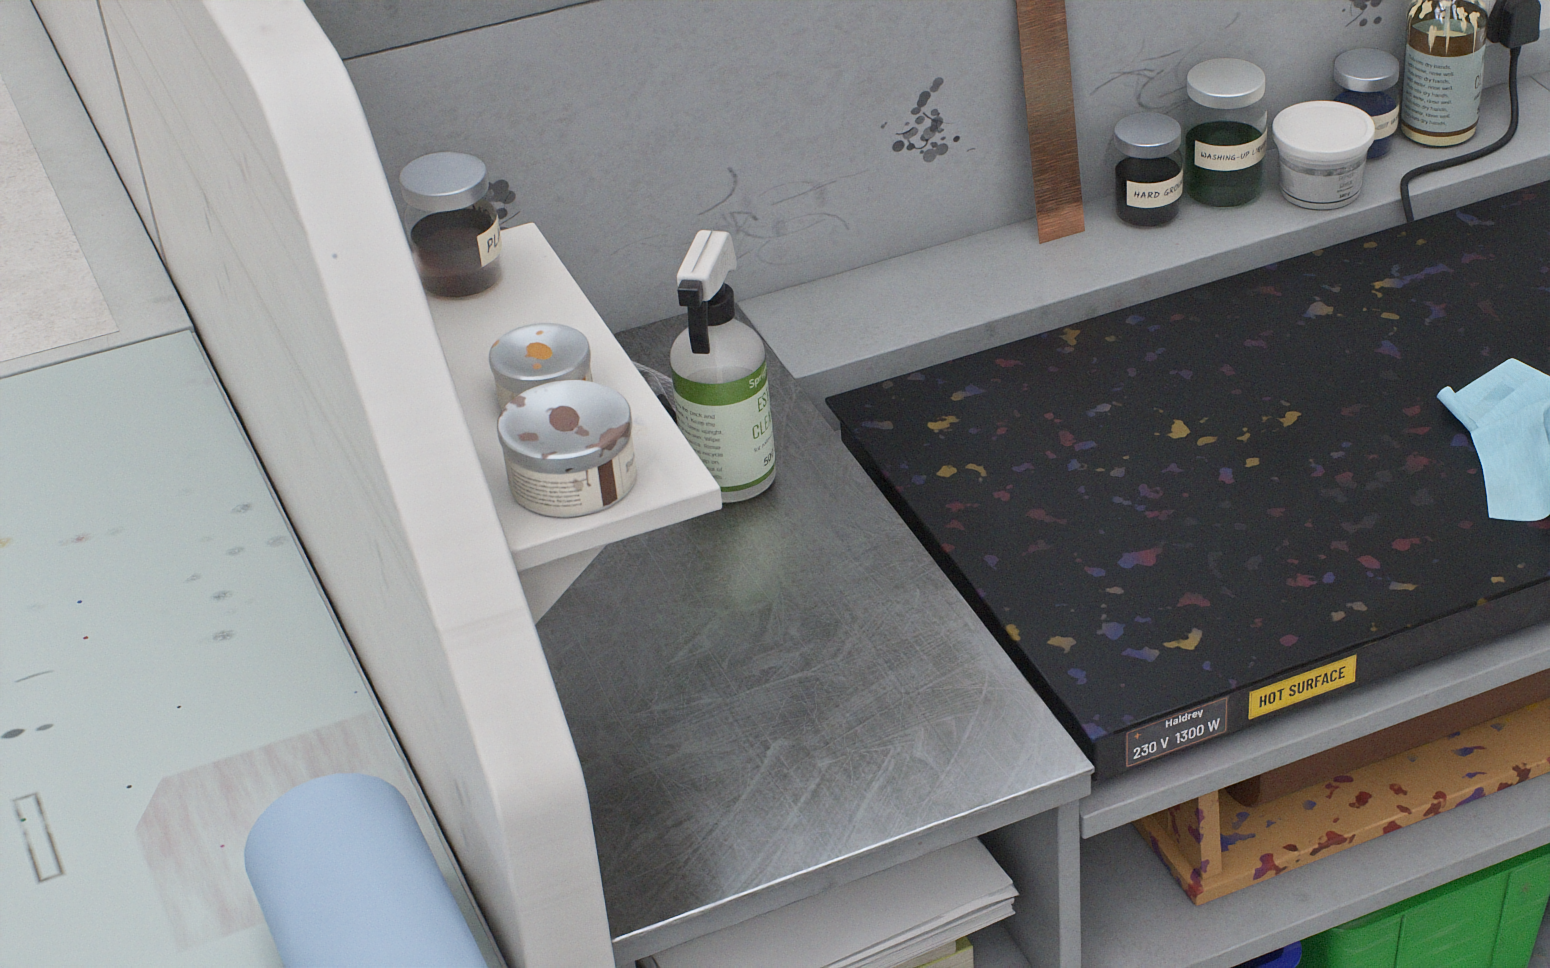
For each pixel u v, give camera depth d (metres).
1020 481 2.191
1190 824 2.183
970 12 2.351
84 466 2.242
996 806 1.911
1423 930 2.367
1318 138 2.469
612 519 1.740
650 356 2.341
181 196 2.218
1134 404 2.268
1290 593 2.074
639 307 2.370
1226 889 2.199
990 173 2.456
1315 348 2.322
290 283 1.805
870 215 2.423
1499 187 2.558
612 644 2.051
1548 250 2.428
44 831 1.916
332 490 1.928
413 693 1.865
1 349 2.374
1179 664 2.015
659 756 1.955
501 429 1.733
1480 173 2.539
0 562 2.148
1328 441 2.221
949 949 2.109
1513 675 2.125
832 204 2.399
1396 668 2.082
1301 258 2.430
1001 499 2.174
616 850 1.884
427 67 2.157
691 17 2.235
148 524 2.180
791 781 1.931
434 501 1.690
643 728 1.978
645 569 2.119
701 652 2.041
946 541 2.135
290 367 1.933
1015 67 2.404
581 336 1.830
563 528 1.734
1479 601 2.062
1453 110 2.547
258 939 1.830
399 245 1.699
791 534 2.147
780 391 2.296
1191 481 2.185
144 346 2.373
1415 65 2.533
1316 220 2.485
